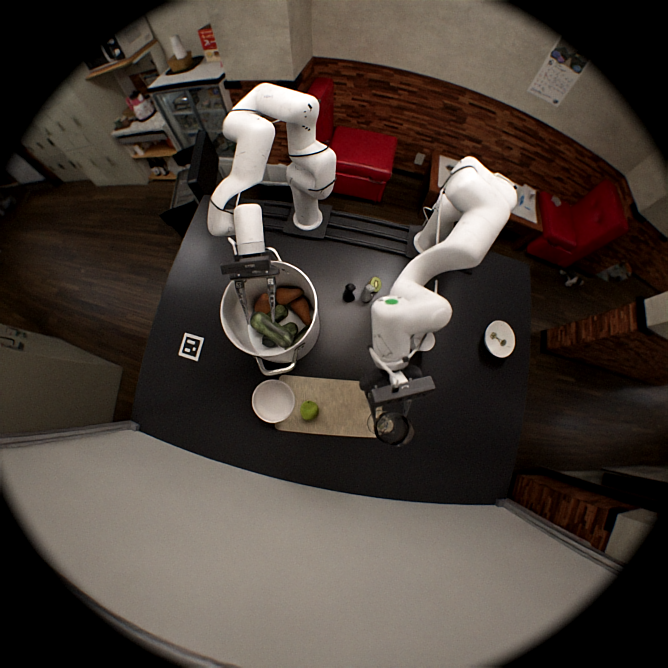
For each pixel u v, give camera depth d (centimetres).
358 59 120.3
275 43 90.3
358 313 103.6
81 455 52.4
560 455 172.4
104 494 42.3
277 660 18.9
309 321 98.9
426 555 52.3
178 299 102.6
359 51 114.4
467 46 92.4
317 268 106.8
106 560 25.1
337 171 176.9
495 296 107.2
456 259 49.1
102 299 187.4
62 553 20.5
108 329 182.4
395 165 209.4
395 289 54.1
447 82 120.5
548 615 24.4
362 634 26.1
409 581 41.5
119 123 138.5
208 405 94.7
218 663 14.7
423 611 31.9
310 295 89.6
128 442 76.1
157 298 189.0
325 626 27.2
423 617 30.2
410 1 74.8
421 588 39.0
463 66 106.4
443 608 32.4
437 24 84.7
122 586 21.8
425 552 53.8
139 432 89.8
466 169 44.1
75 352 153.0
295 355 74.2
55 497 31.3
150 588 24.3
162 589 25.3
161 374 96.2
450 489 90.8
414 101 142.8
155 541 36.1
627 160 105.8
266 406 94.4
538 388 183.7
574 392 183.6
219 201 59.1
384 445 94.0
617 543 63.3
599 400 182.5
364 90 143.3
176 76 110.8
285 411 94.2
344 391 97.3
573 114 102.0
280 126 149.9
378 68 124.0
